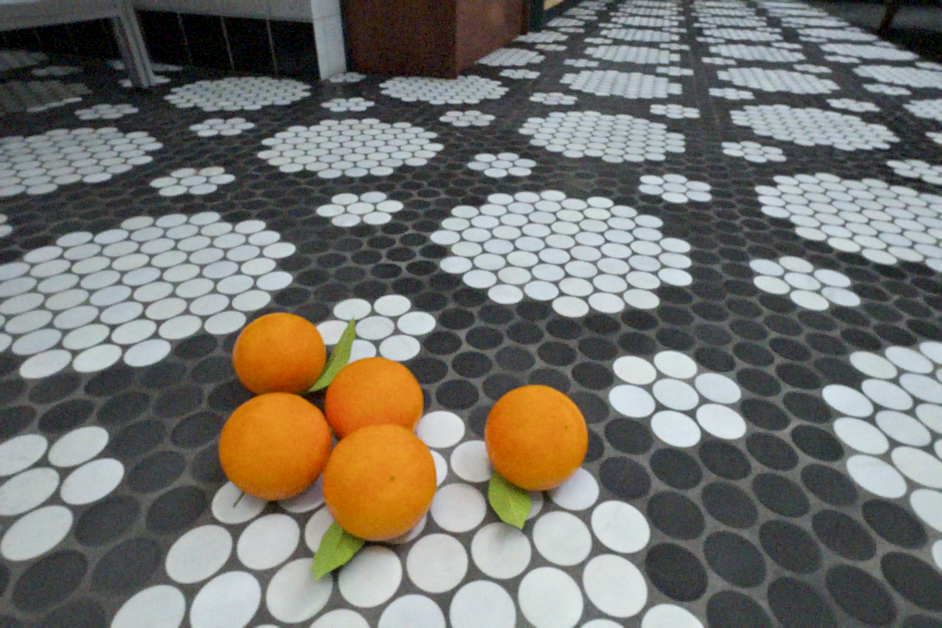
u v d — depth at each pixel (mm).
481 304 617
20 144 1021
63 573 349
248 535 374
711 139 1164
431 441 448
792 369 537
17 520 379
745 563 367
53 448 432
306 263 683
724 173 993
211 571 353
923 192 942
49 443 436
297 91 1415
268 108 1272
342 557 348
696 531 386
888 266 718
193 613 331
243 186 882
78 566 353
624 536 381
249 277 652
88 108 1233
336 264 683
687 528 388
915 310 632
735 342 571
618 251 732
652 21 2884
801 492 416
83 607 332
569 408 384
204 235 738
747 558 370
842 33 2688
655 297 639
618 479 422
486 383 508
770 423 476
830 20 3161
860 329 597
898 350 567
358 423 391
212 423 458
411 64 1589
